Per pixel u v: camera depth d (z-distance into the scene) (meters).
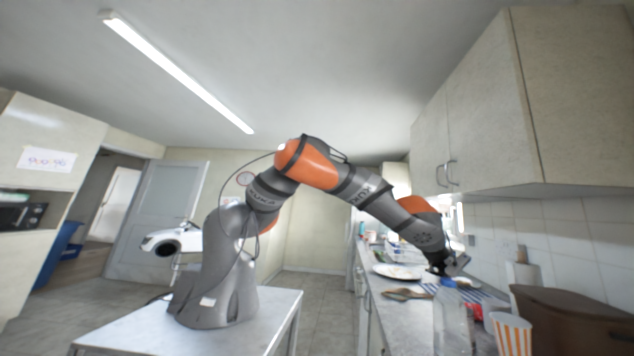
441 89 1.084
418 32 0.955
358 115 1.833
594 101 0.542
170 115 2.112
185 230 2.235
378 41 1.021
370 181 0.553
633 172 0.481
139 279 2.586
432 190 1.089
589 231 0.665
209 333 0.560
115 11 0.943
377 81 1.335
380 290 0.916
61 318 1.763
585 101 0.544
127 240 2.775
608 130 0.516
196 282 0.661
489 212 1.136
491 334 0.623
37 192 1.848
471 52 0.824
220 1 0.870
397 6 0.841
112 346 0.488
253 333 0.572
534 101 0.554
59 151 1.702
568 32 0.614
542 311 0.504
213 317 0.592
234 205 0.728
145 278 2.582
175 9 0.921
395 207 0.537
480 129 0.723
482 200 1.087
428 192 1.141
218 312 0.601
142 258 2.678
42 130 1.600
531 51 0.603
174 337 0.534
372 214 0.565
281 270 3.439
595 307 0.489
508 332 0.473
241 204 0.744
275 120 2.062
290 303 0.762
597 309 0.478
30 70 1.473
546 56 0.594
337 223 3.646
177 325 0.585
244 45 1.105
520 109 0.556
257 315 0.665
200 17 0.953
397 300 0.824
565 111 0.539
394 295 0.859
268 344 0.531
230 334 0.561
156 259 2.655
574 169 0.493
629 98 0.537
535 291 0.573
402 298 0.821
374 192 0.547
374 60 1.151
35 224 1.648
